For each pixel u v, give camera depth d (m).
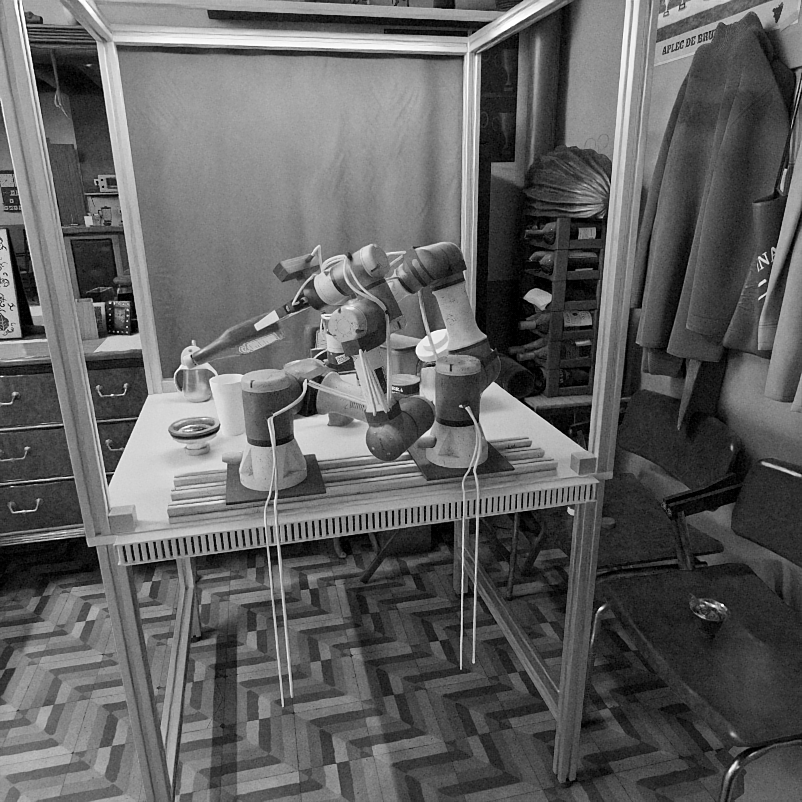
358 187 1.890
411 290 1.254
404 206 1.924
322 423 1.612
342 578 2.483
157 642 2.145
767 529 1.561
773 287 1.447
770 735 1.171
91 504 1.085
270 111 1.763
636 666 2.002
